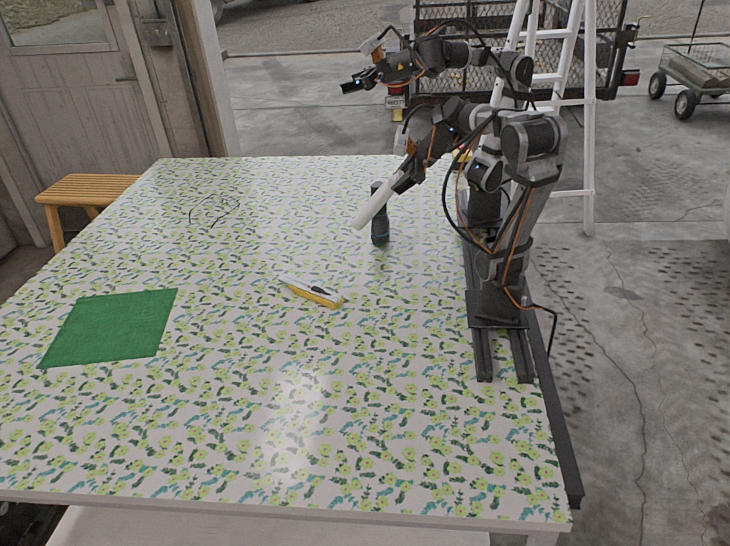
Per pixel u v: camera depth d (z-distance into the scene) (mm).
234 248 1458
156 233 1556
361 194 1696
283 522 1409
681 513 1599
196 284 1322
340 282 1294
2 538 1489
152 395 1015
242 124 4940
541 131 822
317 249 1429
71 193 2333
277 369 1055
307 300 1240
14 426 970
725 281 2538
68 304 1281
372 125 4710
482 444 880
